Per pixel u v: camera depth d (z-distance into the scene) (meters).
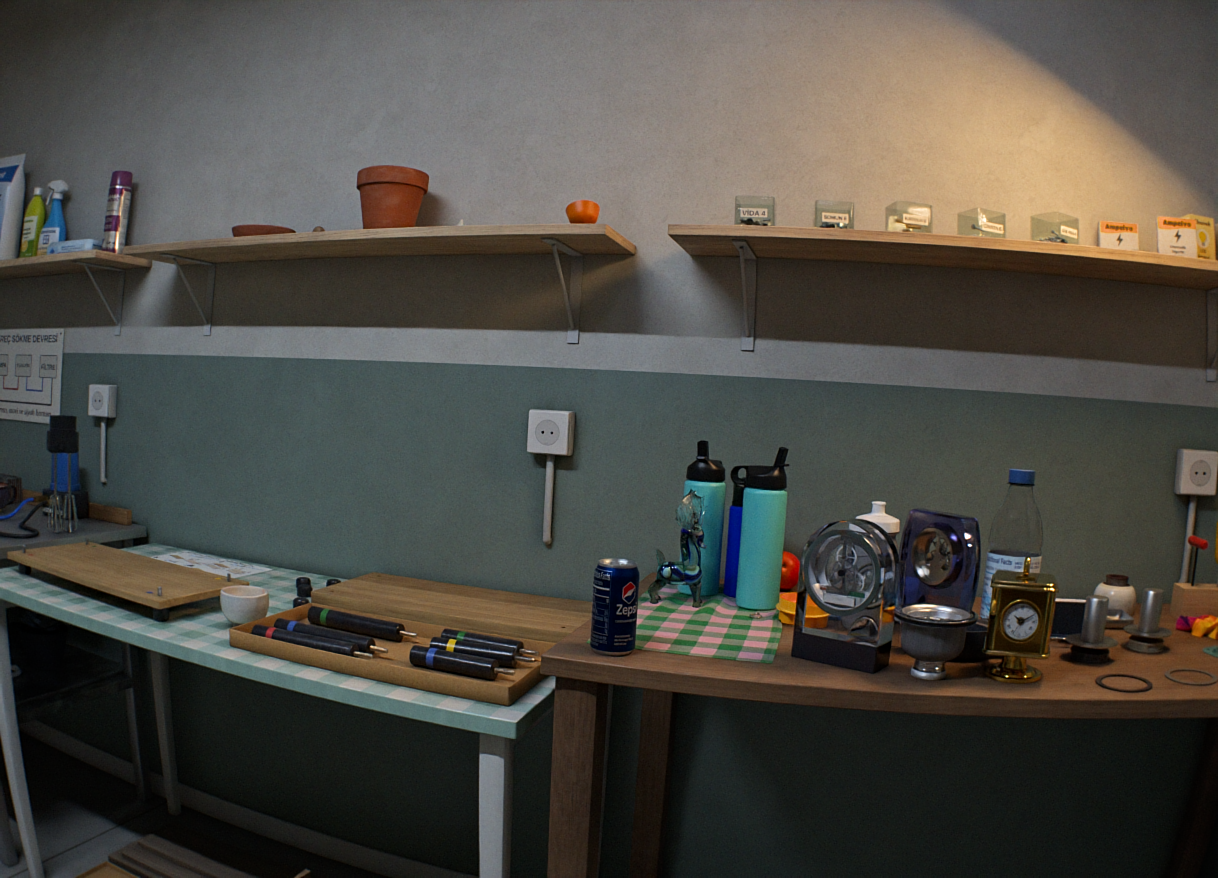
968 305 1.592
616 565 1.142
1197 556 1.327
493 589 1.825
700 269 1.733
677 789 1.753
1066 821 1.525
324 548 1.973
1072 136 1.522
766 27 1.688
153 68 2.141
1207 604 1.294
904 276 1.625
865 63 1.635
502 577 1.852
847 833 1.655
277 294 2.004
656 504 1.762
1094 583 1.523
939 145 1.599
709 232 1.507
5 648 1.528
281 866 1.850
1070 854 1.518
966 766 1.590
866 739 1.648
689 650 1.187
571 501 1.809
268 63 2.022
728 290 1.719
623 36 1.770
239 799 2.073
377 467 1.931
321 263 1.969
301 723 2.004
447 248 1.786
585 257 1.797
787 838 1.689
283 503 2.003
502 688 1.204
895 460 1.634
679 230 1.521
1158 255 1.289
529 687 1.279
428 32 1.895
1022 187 1.555
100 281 2.184
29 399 2.274
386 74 1.924
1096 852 1.501
